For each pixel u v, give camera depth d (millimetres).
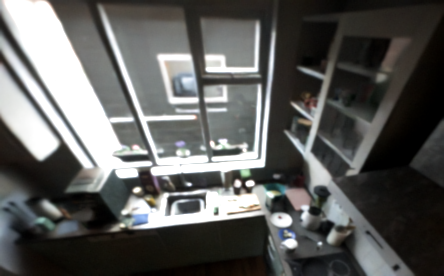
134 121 1639
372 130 805
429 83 660
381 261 1223
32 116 1328
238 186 1901
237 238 2063
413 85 655
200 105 1637
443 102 722
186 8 1219
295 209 1845
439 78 653
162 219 1712
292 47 1372
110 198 1585
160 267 2213
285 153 2001
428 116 755
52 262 1811
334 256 1465
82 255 1814
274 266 1830
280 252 1487
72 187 1453
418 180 655
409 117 743
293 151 2000
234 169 2021
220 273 2350
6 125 1161
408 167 696
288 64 1442
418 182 653
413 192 649
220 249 2161
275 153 1979
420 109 727
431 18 554
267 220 1734
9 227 1426
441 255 533
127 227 1590
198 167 2002
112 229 1619
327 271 1366
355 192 789
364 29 783
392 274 1152
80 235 1571
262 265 2442
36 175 1709
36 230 1593
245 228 1958
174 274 2328
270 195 1710
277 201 1906
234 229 1938
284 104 1648
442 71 638
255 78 1564
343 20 889
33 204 1497
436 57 603
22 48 1220
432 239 561
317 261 1419
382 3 1013
